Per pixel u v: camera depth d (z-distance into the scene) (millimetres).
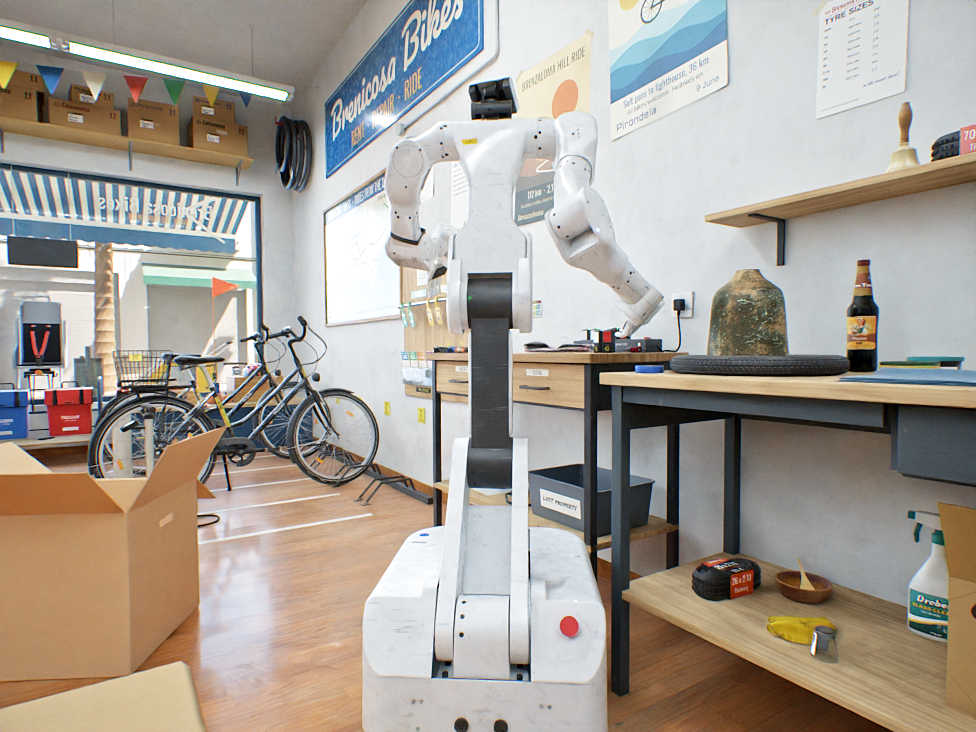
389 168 1540
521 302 1435
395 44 3803
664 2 1977
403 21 3692
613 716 1424
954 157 1169
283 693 1528
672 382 1303
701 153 1871
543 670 1159
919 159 1366
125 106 5301
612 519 1508
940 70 1327
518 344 2752
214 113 5414
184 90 5555
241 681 1585
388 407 4088
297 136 5751
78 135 4933
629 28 2113
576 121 1454
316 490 3758
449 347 3144
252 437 3645
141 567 1667
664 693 1518
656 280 2040
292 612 2002
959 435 886
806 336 1601
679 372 1411
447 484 2523
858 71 1470
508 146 1496
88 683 1579
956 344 1316
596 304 2298
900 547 1421
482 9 2924
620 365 1778
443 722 1169
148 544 1707
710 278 1855
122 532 1594
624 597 1486
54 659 1595
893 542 1434
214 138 5399
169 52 4954
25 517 1575
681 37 1923
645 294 1434
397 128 3764
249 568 2411
